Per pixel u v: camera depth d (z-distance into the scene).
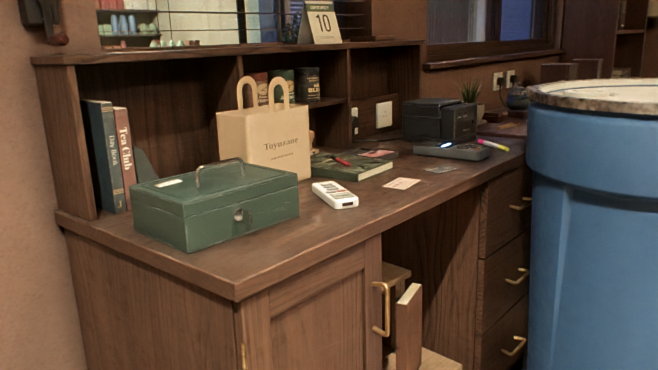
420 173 1.341
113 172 1.084
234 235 0.938
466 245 1.472
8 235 1.090
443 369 1.473
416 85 1.908
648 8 3.742
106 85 1.185
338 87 1.626
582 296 1.206
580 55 3.289
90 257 1.100
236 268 0.816
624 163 1.046
